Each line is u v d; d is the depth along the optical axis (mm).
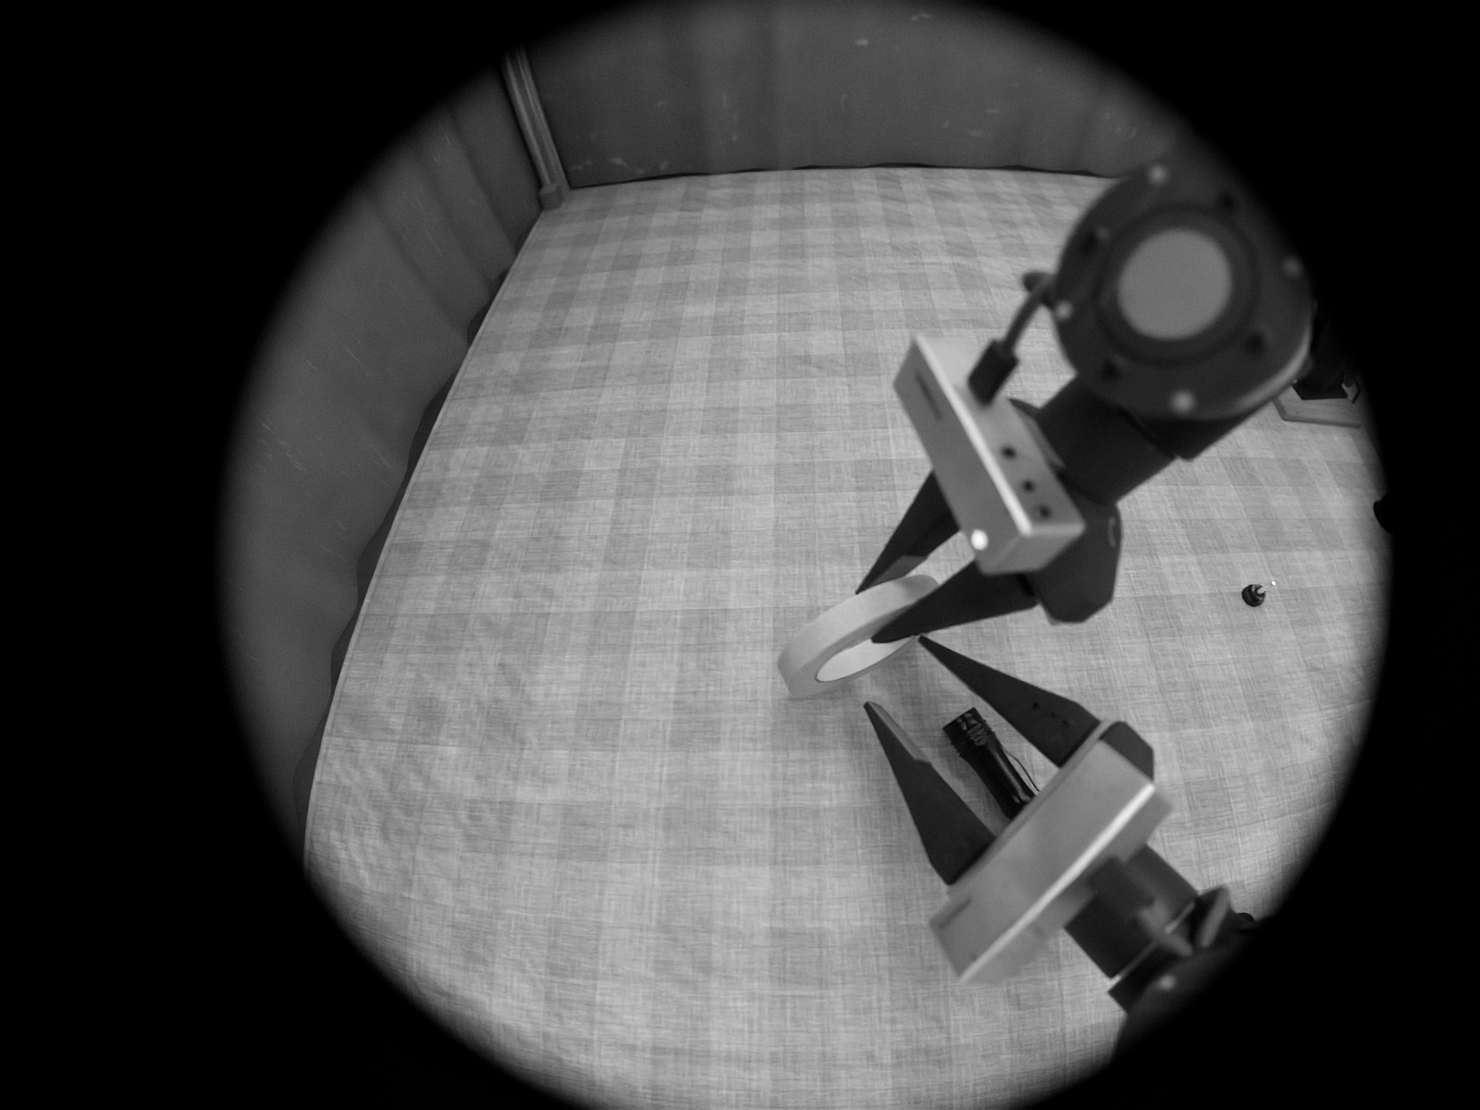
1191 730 344
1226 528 422
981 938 155
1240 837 307
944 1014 273
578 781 345
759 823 330
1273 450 462
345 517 415
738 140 709
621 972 289
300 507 370
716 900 308
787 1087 256
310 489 375
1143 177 99
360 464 423
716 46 588
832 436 482
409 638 398
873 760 346
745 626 395
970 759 326
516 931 299
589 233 676
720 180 733
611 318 579
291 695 336
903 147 726
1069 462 181
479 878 314
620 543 434
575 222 695
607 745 356
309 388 361
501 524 448
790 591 408
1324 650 365
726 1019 276
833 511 442
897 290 584
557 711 368
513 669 384
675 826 330
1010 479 153
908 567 282
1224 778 327
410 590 419
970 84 631
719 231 660
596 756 352
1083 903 156
